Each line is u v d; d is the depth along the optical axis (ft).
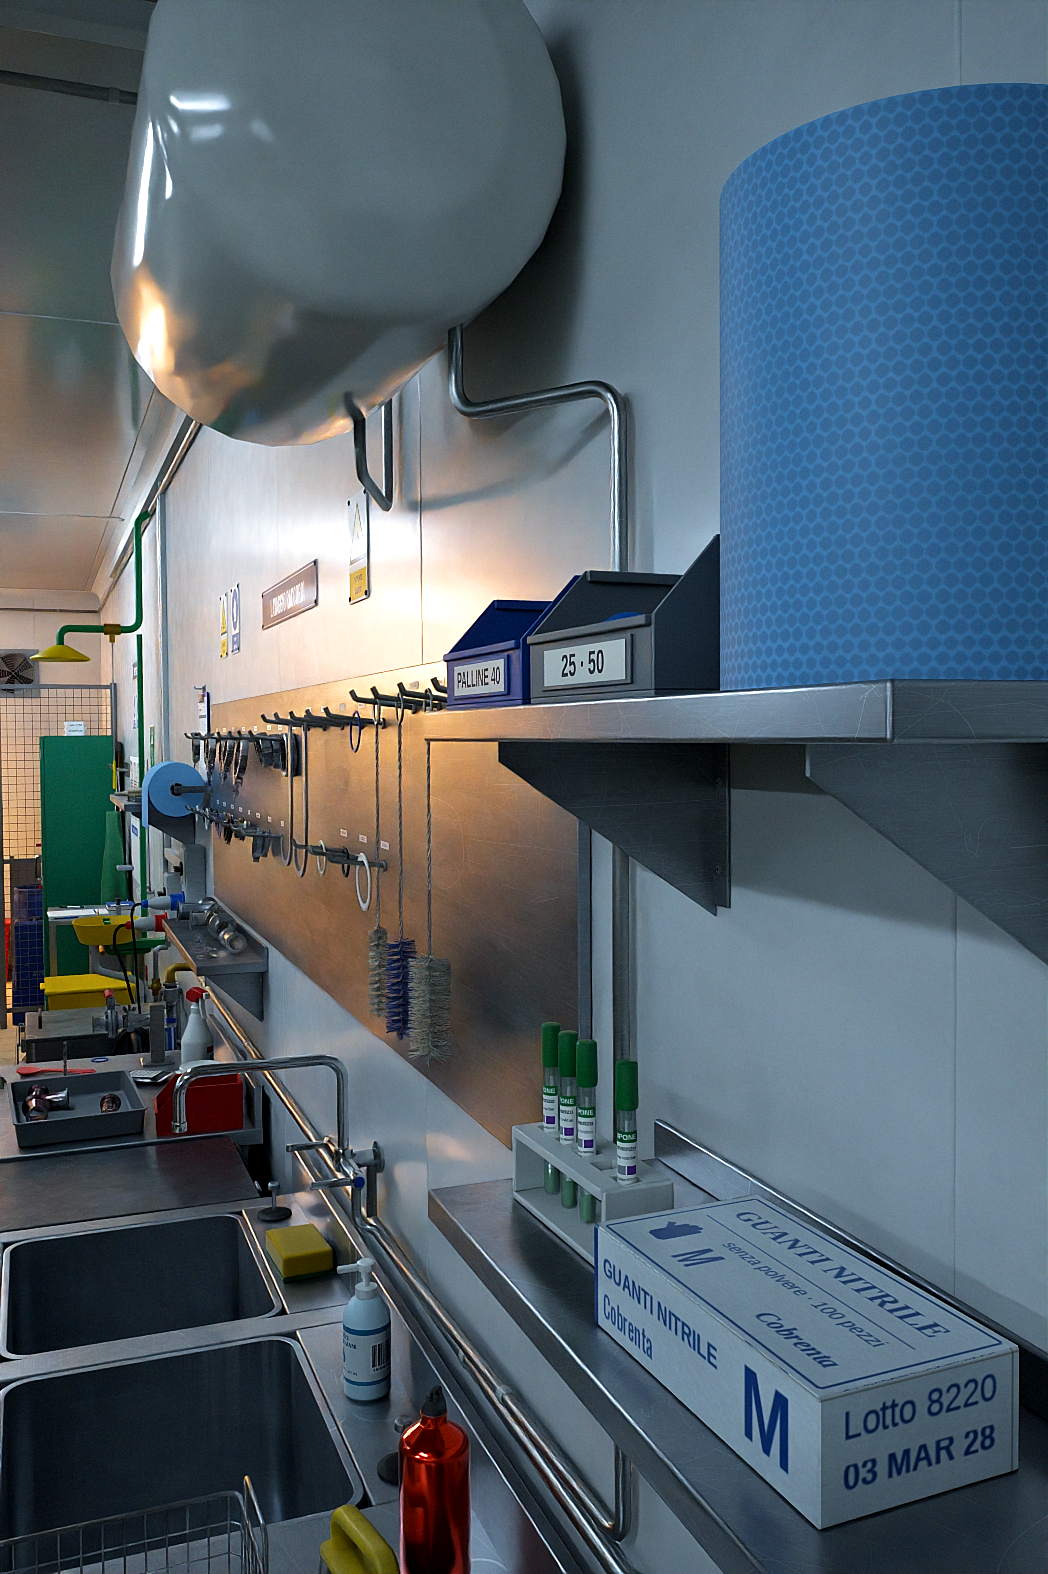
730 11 3.298
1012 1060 2.415
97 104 7.700
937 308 1.712
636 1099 3.007
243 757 9.982
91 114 7.823
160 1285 8.176
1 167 8.540
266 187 3.654
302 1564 4.778
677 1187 3.525
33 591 32.658
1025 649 1.717
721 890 3.400
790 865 3.112
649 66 3.727
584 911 4.213
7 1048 25.045
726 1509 2.059
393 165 3.717
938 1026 2.611
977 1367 2.118
